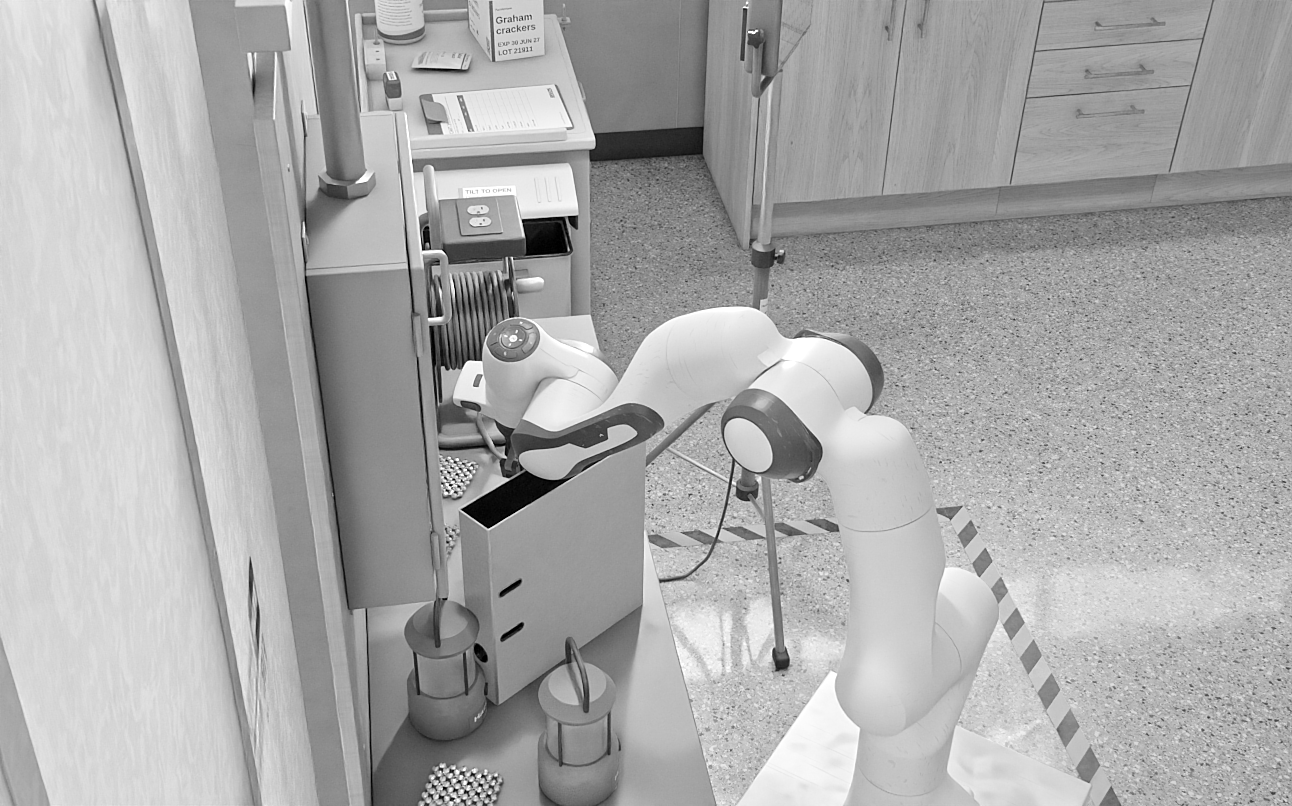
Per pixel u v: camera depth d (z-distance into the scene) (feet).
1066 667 11.178
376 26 12.853
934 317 14.759
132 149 3.939
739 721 10.714
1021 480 12.838
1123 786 10.349
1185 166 15.996
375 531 5.891
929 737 6.242
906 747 6.242
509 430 7.226
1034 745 10.602
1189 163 15.983
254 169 4.815
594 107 16.794
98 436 3.257
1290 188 16.634
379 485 5.768
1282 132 15.953
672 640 7.551
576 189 11.618
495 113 11.613
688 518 12.392
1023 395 13.781
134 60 4.175
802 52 14.553
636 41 16.438
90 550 3.085
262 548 6.252
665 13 16.313
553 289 11.412
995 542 12.224
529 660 7.235
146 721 3.524
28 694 2.538
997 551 12.141
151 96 4.412
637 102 16.843
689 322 6.079
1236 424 13.489
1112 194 16.306
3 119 2.727
